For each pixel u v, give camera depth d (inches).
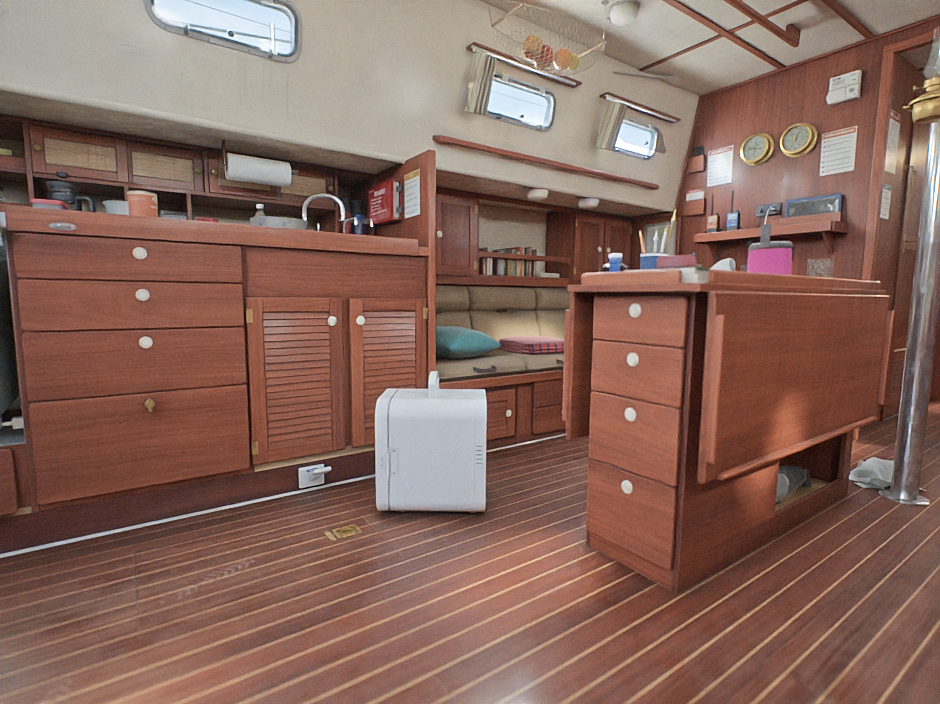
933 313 65.62
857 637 40.95
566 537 57.48
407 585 47.64
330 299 69.63
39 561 51.22
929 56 99.39
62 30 55.79
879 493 71.15
